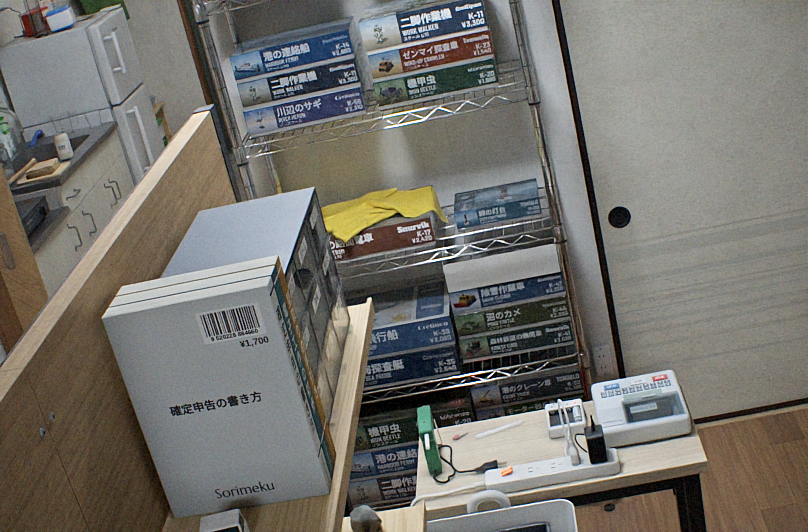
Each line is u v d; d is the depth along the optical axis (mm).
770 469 3206
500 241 2913
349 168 3201
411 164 3190
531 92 2753
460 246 2922
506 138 3149
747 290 3320
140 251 1148
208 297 979
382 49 2796
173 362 1005
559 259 2934
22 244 3469
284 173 3215
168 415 1026
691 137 3149
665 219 3246
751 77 3074
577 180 3187
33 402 853
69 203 4896
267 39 2924
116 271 1073
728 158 3167
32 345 885
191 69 7488
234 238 1230
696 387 3452
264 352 997
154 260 1184
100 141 5342
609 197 3228
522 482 2119
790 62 3052
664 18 3023
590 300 3327
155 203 1221
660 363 3425
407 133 3155
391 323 3049
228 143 7770
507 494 2126
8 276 3514
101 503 938
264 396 1014
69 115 5657
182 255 1219
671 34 3039
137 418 1029
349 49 2807
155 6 7332
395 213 2994
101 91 5603
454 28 2765
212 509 1064
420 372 3079
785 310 3340
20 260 3491
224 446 1036
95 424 959
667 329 3380
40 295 3535
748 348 3394
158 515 1058
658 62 3071
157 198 1230
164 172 1270
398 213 3004
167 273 1178
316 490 1051
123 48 5803
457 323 3079
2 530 767
